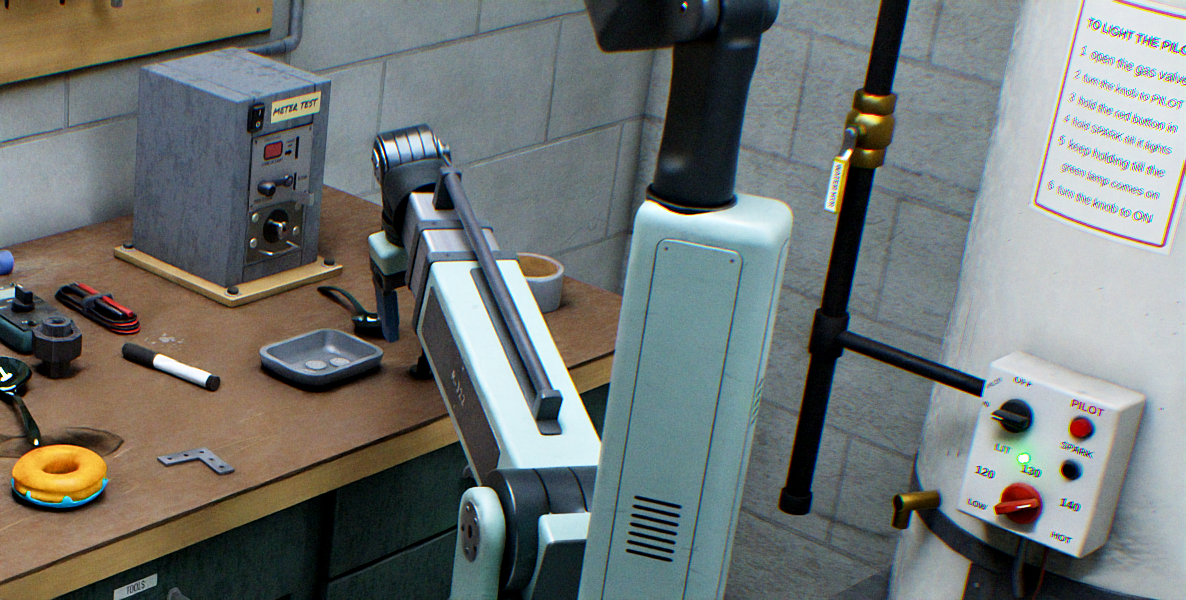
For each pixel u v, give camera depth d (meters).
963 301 2.991
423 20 3.448
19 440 2.531
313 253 3.011
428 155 2.525
